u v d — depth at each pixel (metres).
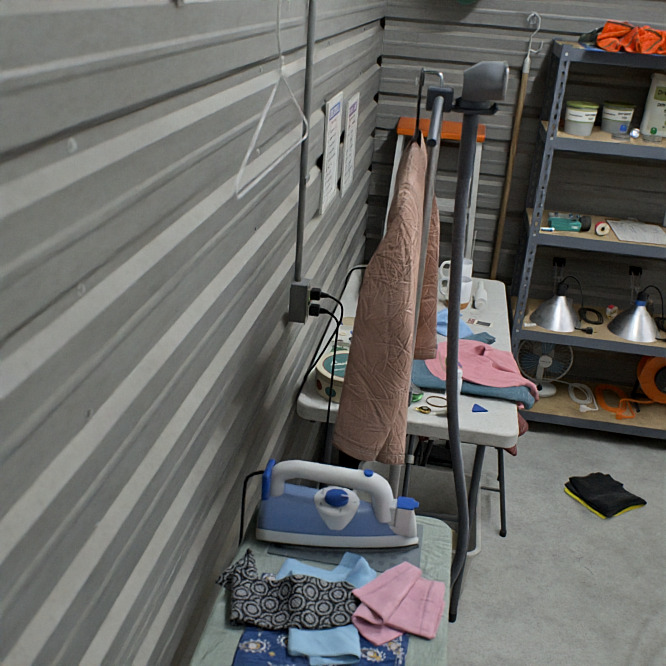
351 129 2.680
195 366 1.250
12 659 0.794
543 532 2.907
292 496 1.435
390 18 3.337
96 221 0.817
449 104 1.506
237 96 1.303
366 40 2.808
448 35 3.317
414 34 3.337
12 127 0.643
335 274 2.808
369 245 3.736
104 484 0.937
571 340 3.324
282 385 2.042
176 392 1.169
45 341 0.769
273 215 1.740
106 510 1.006
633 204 3.465
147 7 0.880
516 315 3.318
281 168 1.683
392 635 1.250
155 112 0.996
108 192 0.842
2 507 0.745
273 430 1.999
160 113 1.014
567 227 3.212
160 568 1.202
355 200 3.132
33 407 0.740
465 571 2.449
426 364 2.377
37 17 0.658
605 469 3.321
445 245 3.682
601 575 2.713
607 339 3.304
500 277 3.714
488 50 3.313
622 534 2.928
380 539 1.420
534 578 2.677
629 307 3.650
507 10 3.242
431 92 1.502
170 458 1.181
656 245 3.124
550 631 2.460
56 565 0.834
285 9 1.531
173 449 1.190
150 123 0.982
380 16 3.156
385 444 1.584
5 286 0.662
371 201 3.670
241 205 1.398
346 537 1.413
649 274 3.574
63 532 0.836
